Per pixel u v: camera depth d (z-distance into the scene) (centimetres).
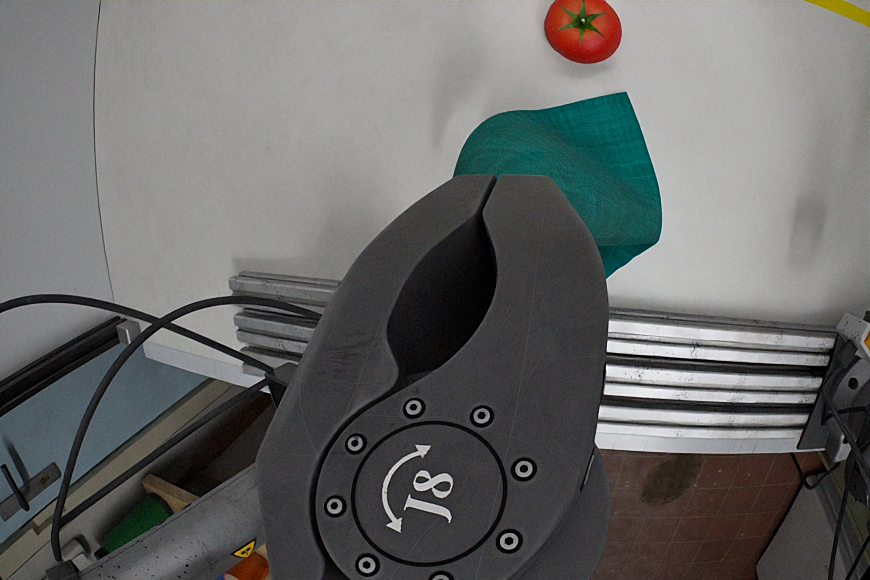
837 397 29.4
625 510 145.9
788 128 29.1
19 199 39.7
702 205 33.8
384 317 10.2
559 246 10.7
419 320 11.9
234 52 41.1
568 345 8.7
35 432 69.5
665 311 37.4
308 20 38.1
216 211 47.4
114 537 78.2
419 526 7.1
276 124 42.3
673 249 35.7
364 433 8.5
